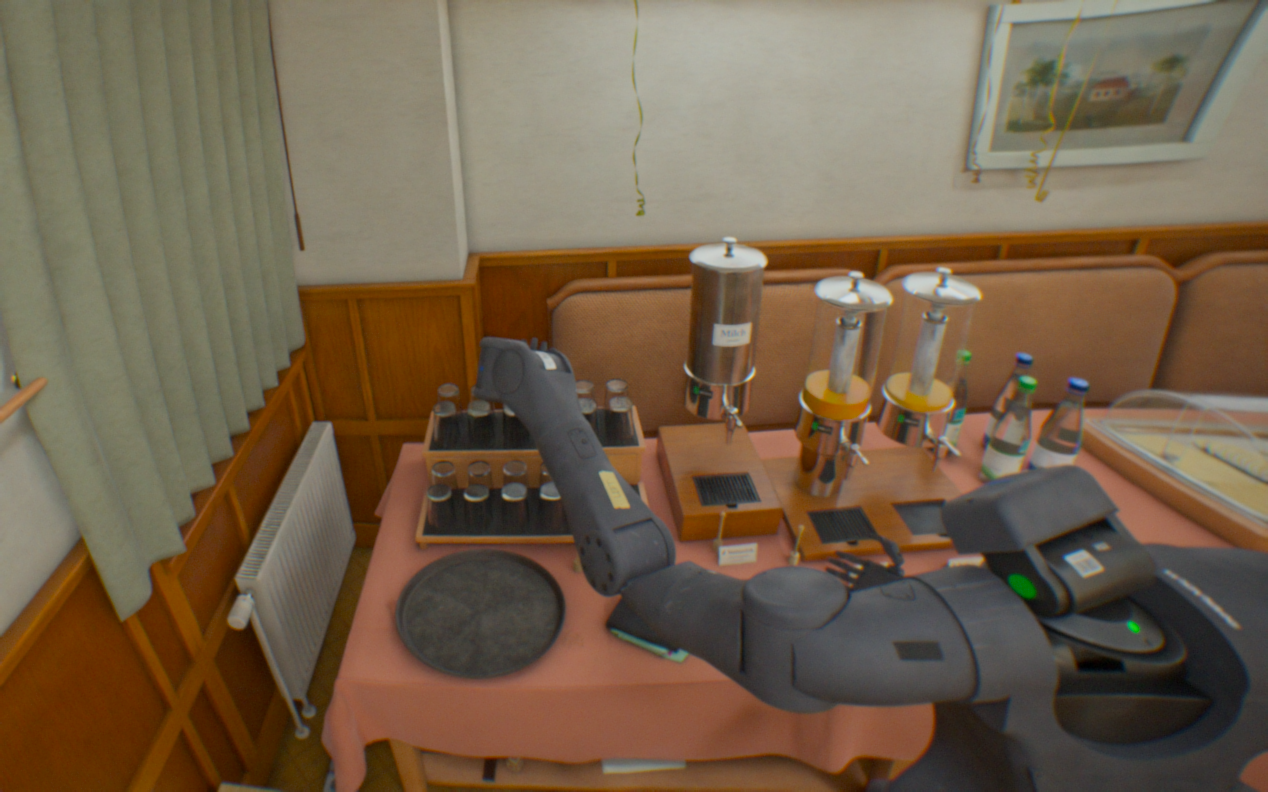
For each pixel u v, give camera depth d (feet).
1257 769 3.187
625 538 2.399
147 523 3.730
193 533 4.343
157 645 3.891
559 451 2.762
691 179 6.809
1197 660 1.496
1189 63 5.693
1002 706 1.460
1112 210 6.316
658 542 2.414
